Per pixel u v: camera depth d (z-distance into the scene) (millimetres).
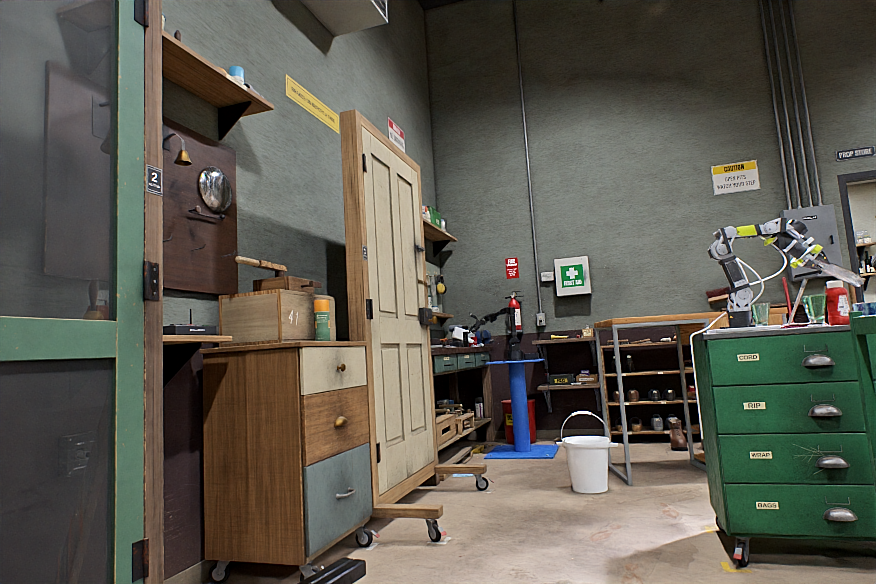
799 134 4634
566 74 5351
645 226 4992
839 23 4658
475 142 5579
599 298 5058
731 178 4803
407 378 3117
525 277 5290
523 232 5337
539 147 5367
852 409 1929
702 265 4814
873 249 7094
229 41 2690
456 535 2549
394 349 2997
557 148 5311
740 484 2015
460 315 5457
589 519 2657
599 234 5112
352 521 2336
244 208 2675
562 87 5352
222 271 2449
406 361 3128
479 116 5592
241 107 2518
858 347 1416
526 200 5358
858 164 4519
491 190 5478
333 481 2221
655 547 2244
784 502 1966
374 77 4405
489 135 5539
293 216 3082
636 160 5071
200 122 2440
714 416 2078
